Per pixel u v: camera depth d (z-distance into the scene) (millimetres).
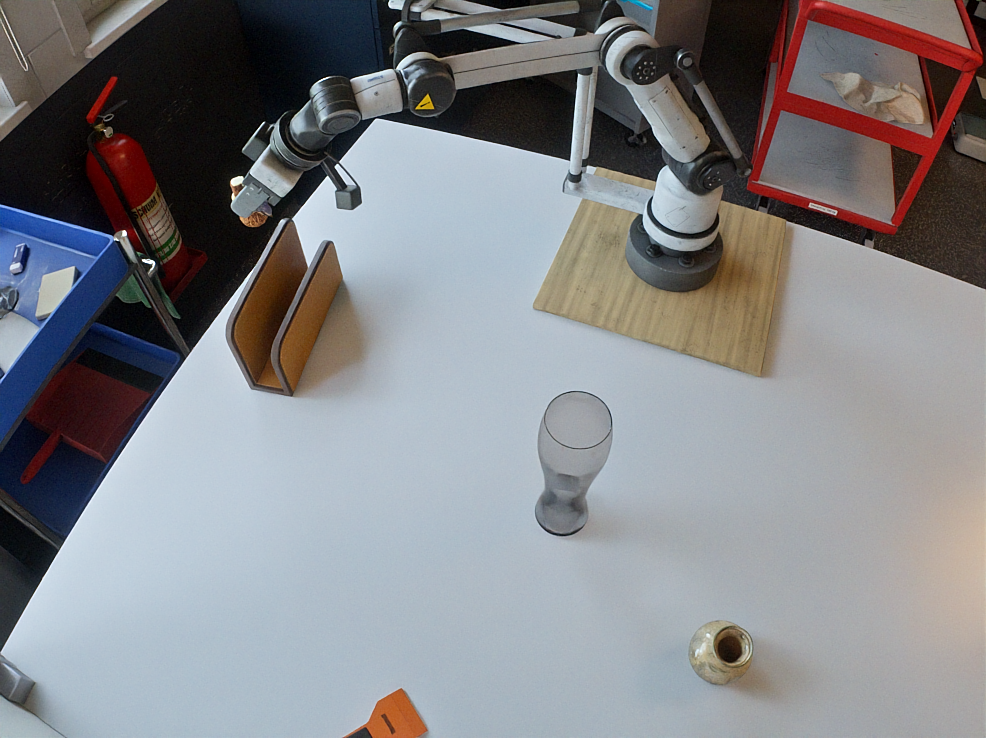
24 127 1281
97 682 765
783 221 1208
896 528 884
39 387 982
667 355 1053
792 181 2226
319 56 1887
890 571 849
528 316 1097
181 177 1868
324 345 1066
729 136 874
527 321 1091
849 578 847
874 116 1901
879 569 852
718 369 1039
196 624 818
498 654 805
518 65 761
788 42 2148
